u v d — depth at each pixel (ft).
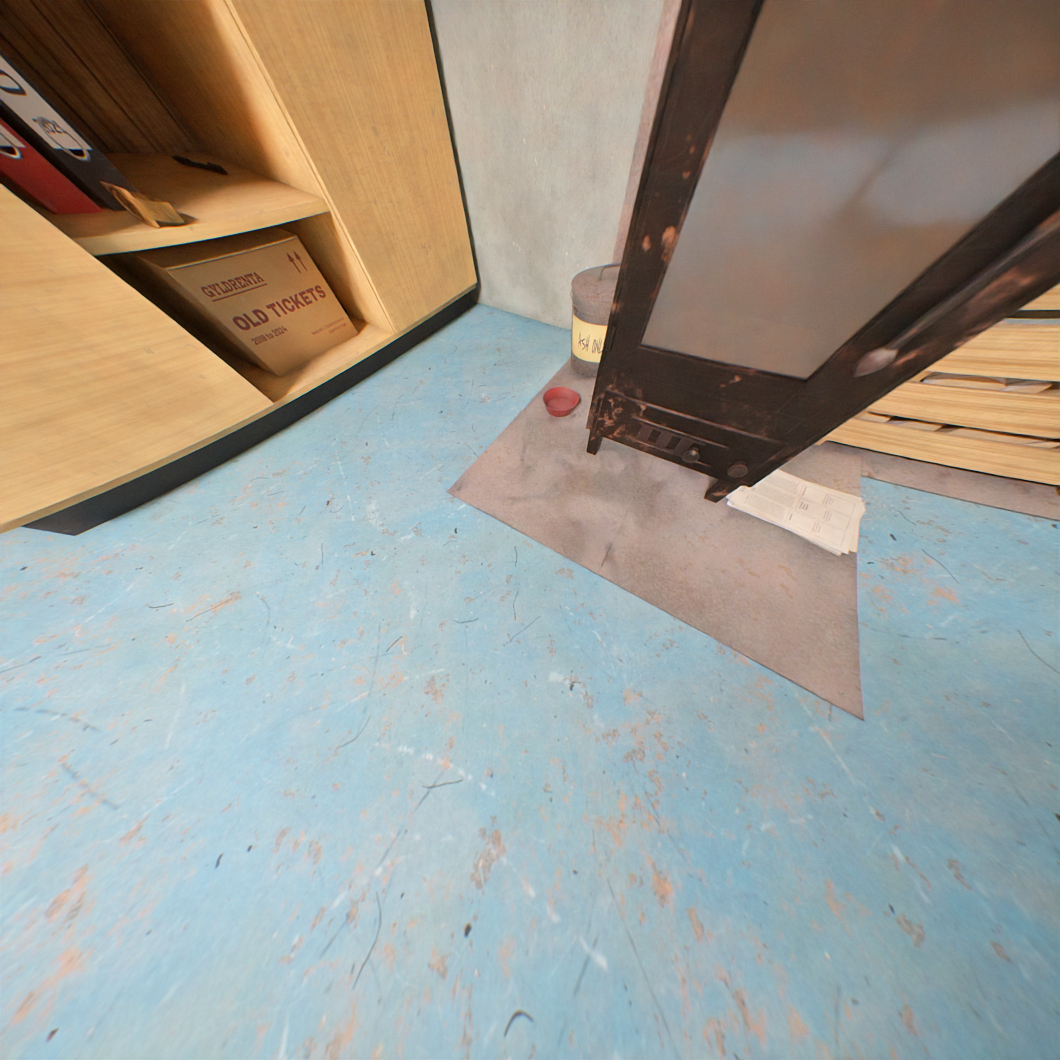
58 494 2.097
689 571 2.080
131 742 1.688
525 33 2.550
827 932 1.322
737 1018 1.231
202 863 1.451
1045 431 2.097
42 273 1.791
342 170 2.506
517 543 2.243
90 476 2.143
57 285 1.824
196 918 1.382
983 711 1.697
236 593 2.084
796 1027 1.232
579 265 3.376
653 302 1.394
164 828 1.516
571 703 1.676
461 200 3.439
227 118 2.537
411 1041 1.217
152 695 1.790
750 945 1.297
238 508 2.475
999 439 2.291
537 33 2.517
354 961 1.294
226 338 2.776
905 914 1.358
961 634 1.883
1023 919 1.382
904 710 1.682
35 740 1.730
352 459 2.769
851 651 1.810
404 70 2.664
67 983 1.356
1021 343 1.863
